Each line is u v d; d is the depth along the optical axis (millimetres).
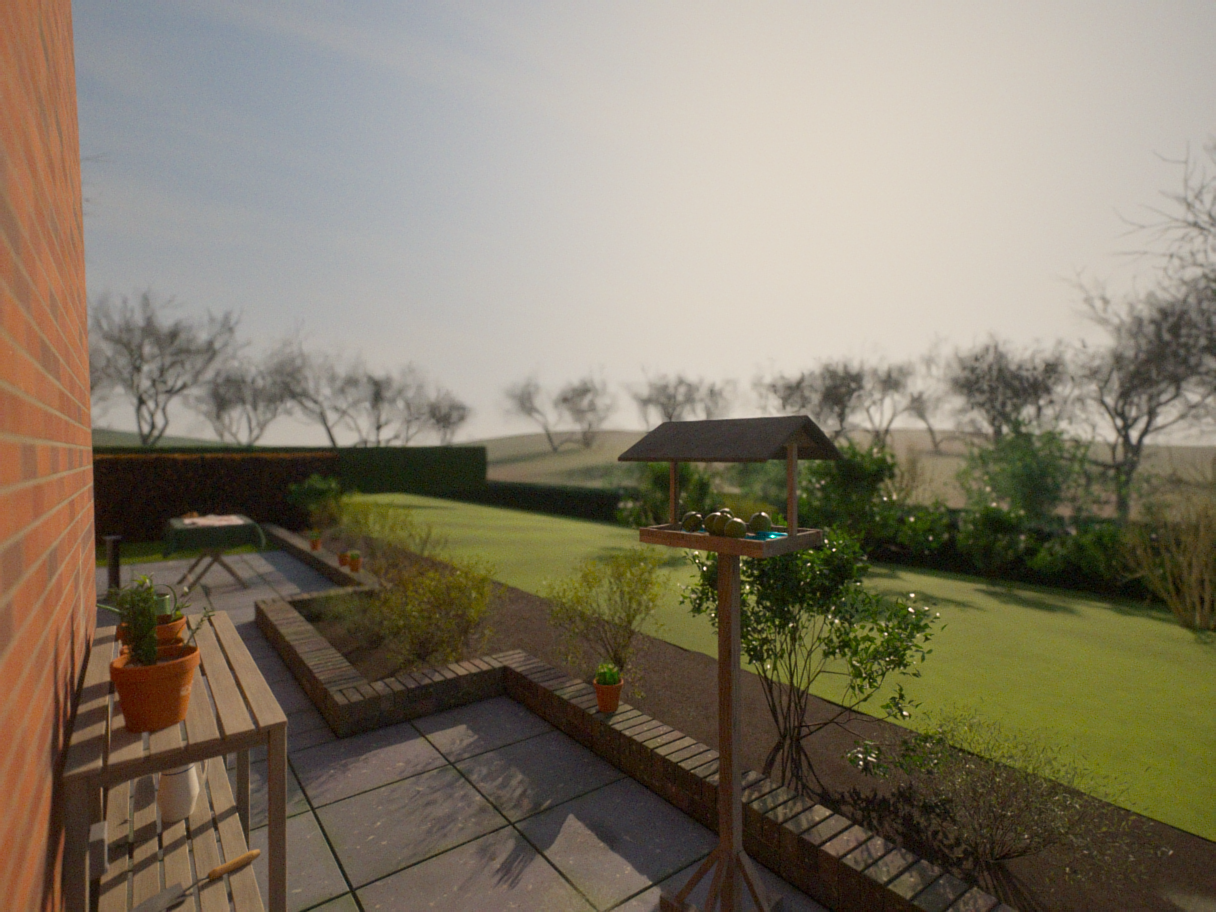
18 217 1098
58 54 2013
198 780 2323
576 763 2965
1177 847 2364
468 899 2085
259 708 1670
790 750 3084
